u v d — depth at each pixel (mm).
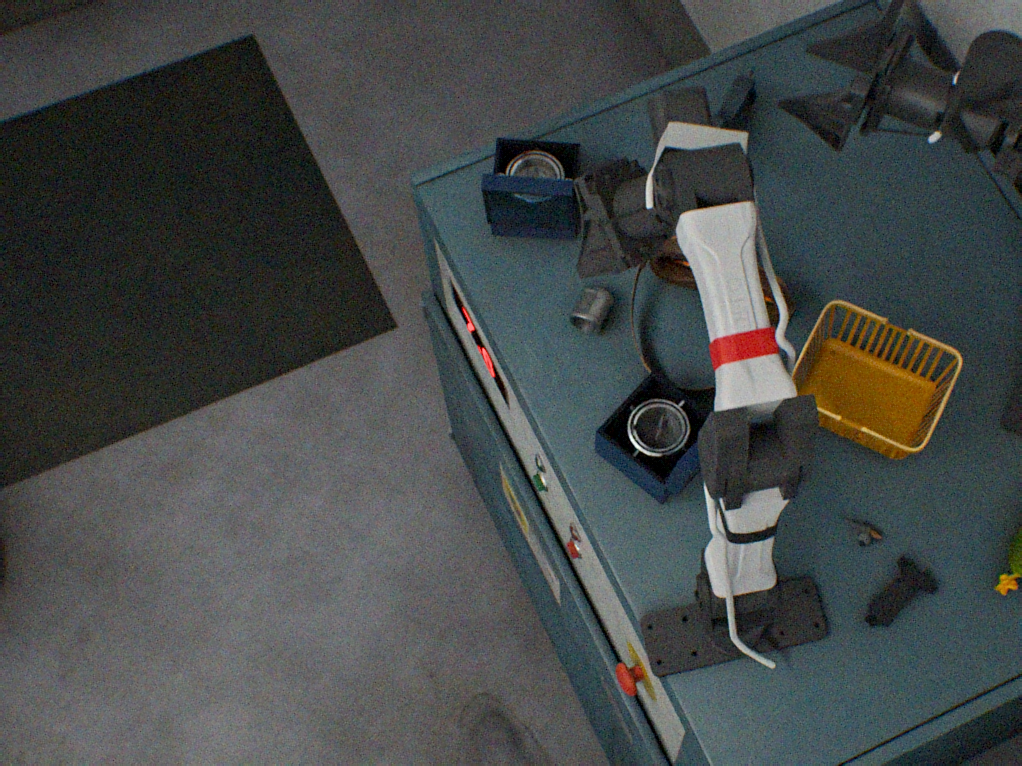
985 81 1353
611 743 2297
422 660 2647
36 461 2766
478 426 2191
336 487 2766
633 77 3126
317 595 2687
